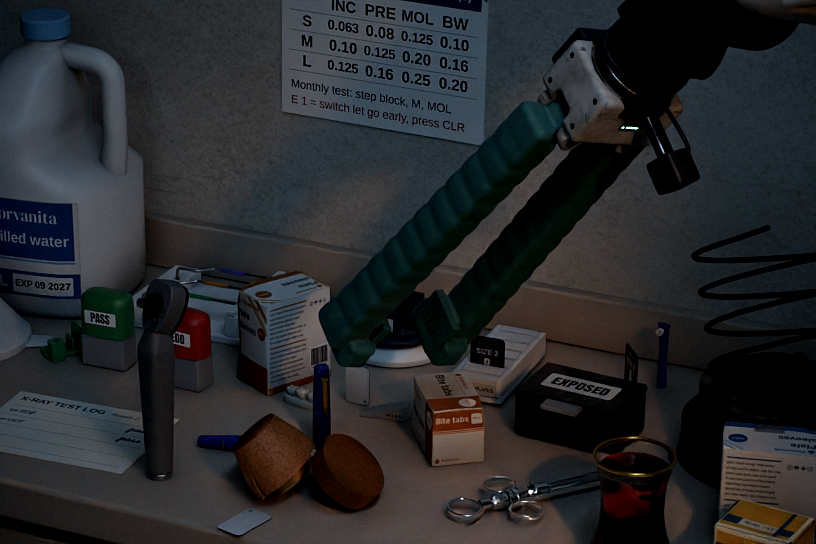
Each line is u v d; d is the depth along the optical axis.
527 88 2.112
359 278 1.794
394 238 1.768
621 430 1.959
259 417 2.024
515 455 1.964
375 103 2.178
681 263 2.108
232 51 2.224
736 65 2.023
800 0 1.488
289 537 1.834
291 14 2.183
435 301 1.875
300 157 2.233
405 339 2.117
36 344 2.149
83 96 2.218
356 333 1.811
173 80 2.262
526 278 1.835
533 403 1.977
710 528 1.853
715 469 1.912
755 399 1.901
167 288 1.863
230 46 2.223
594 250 2.139
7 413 2.024
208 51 2.235
